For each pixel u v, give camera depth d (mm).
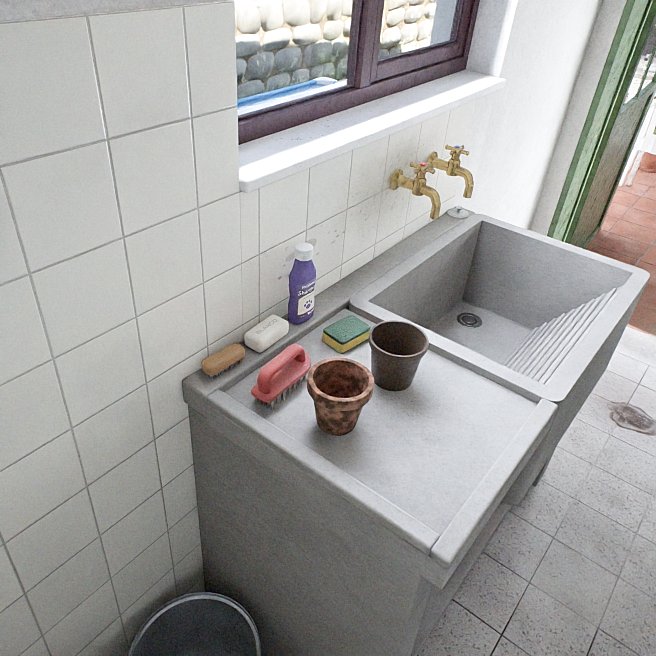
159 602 1461
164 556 1389
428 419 1142
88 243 860
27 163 742
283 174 1119
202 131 941
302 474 1028
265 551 1280
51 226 803
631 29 2279
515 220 2526
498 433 1125
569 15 2013
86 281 885
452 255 1756
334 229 1379
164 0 807
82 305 897
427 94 1575
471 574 1810
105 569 1227
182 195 963
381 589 1050
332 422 1062
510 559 1861
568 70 2244
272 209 1164
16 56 683
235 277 1161
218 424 1139
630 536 1962
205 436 1218
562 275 1747
